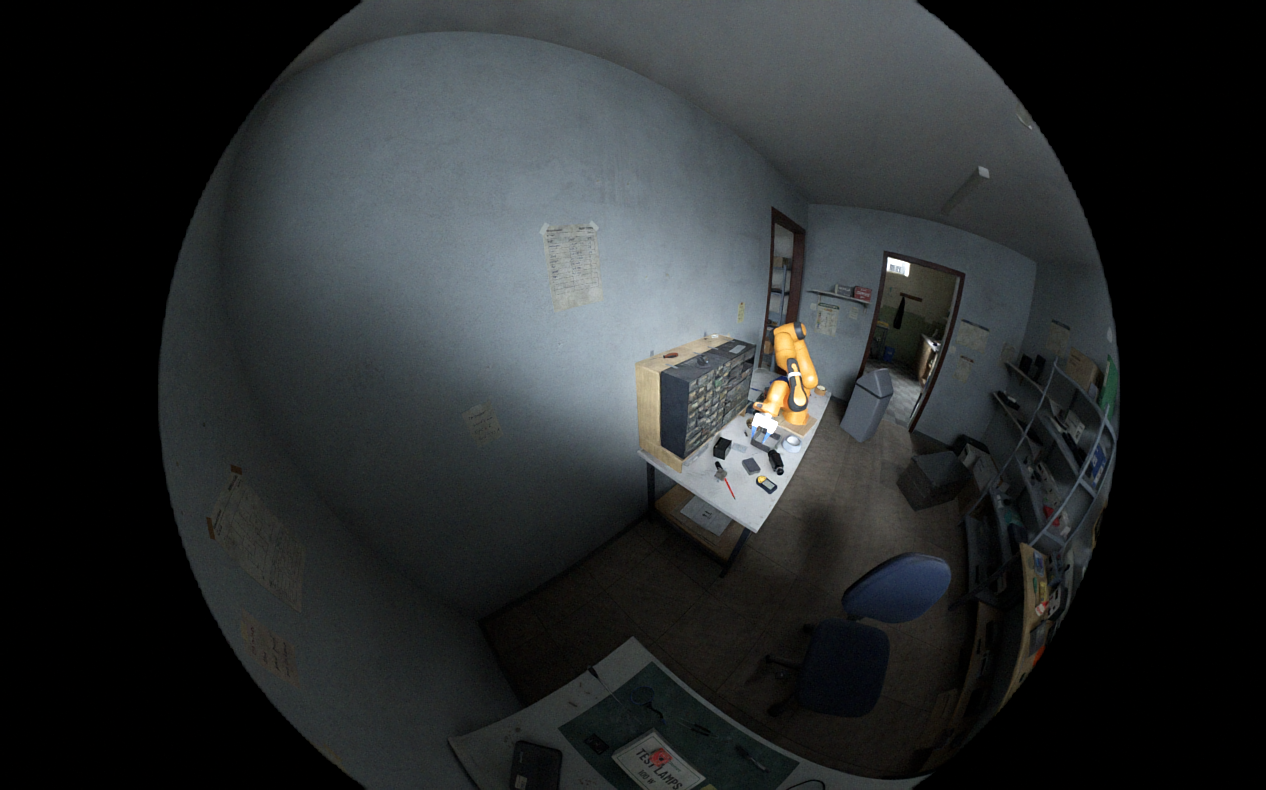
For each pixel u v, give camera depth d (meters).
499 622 1.022
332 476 0.400
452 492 0.736
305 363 0.300
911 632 0.554
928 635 0.459
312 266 0.246
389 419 0.528
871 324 2.288
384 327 0.455
